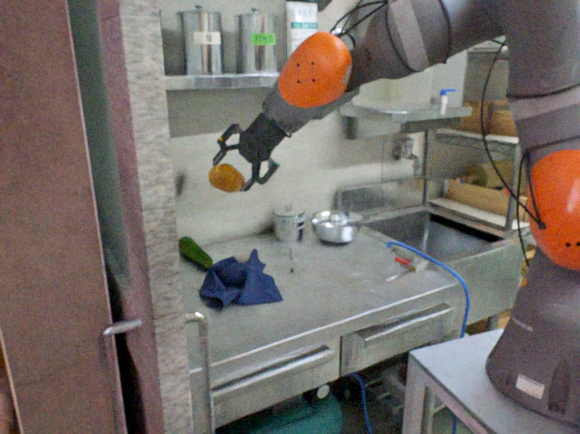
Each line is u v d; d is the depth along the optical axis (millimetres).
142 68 387
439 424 1849
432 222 1848
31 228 521
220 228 1545
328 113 1534
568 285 877
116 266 682
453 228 1760
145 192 416
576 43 753
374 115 1495
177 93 1355
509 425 854
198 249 1386
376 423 1853
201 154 1442
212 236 1539
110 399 521
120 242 636
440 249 1834
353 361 1149
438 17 813
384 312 1142
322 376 1109
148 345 498
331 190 1735
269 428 1459
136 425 789
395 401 1728
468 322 1518
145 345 514
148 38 383
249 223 1596
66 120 509
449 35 828
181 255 1446
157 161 414
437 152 1962
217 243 1555
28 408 575
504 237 1579
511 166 1979
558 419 866
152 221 427
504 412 884
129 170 436
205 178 1470
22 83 480
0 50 464
